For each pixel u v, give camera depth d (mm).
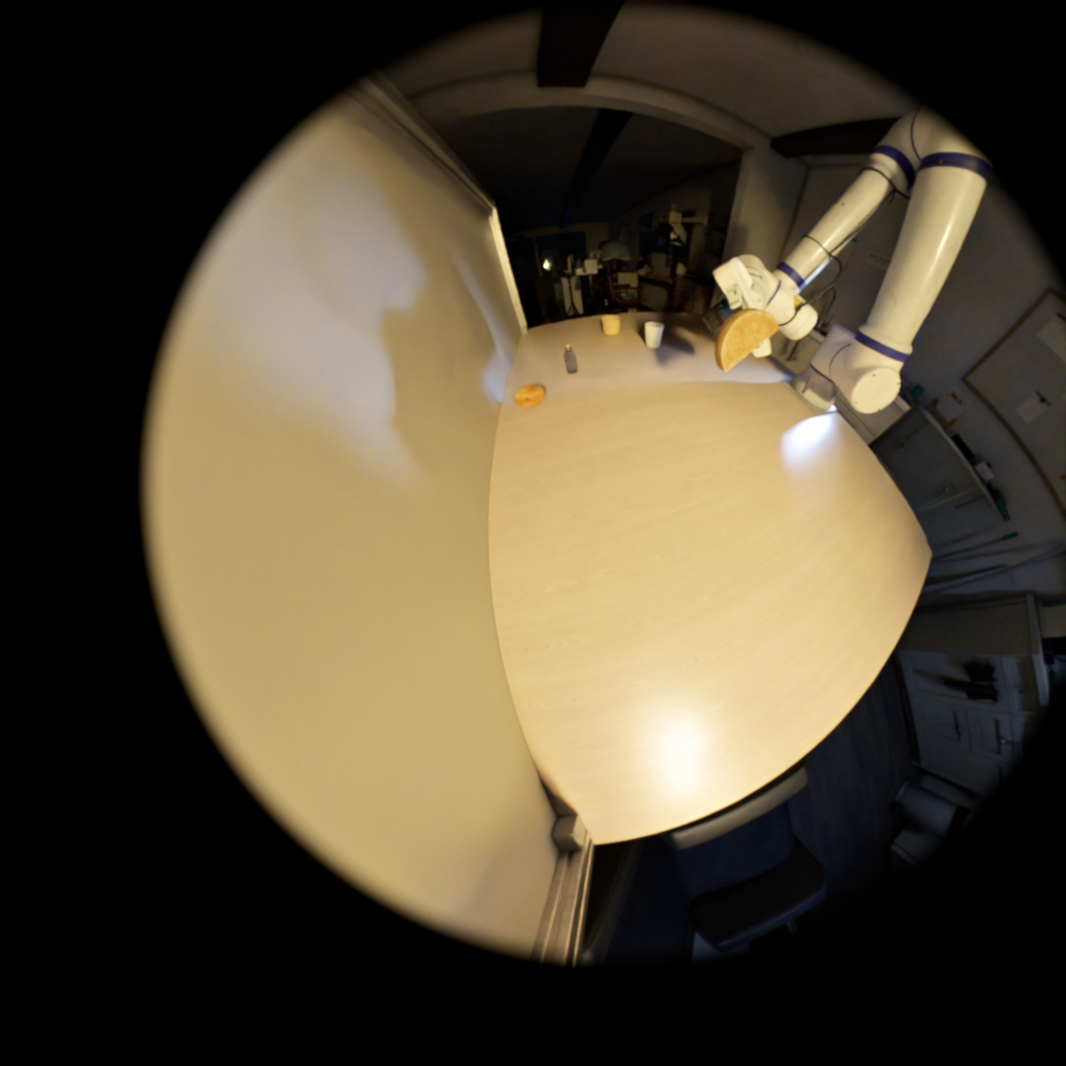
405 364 151
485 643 191
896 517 299
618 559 294
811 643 198
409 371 160
